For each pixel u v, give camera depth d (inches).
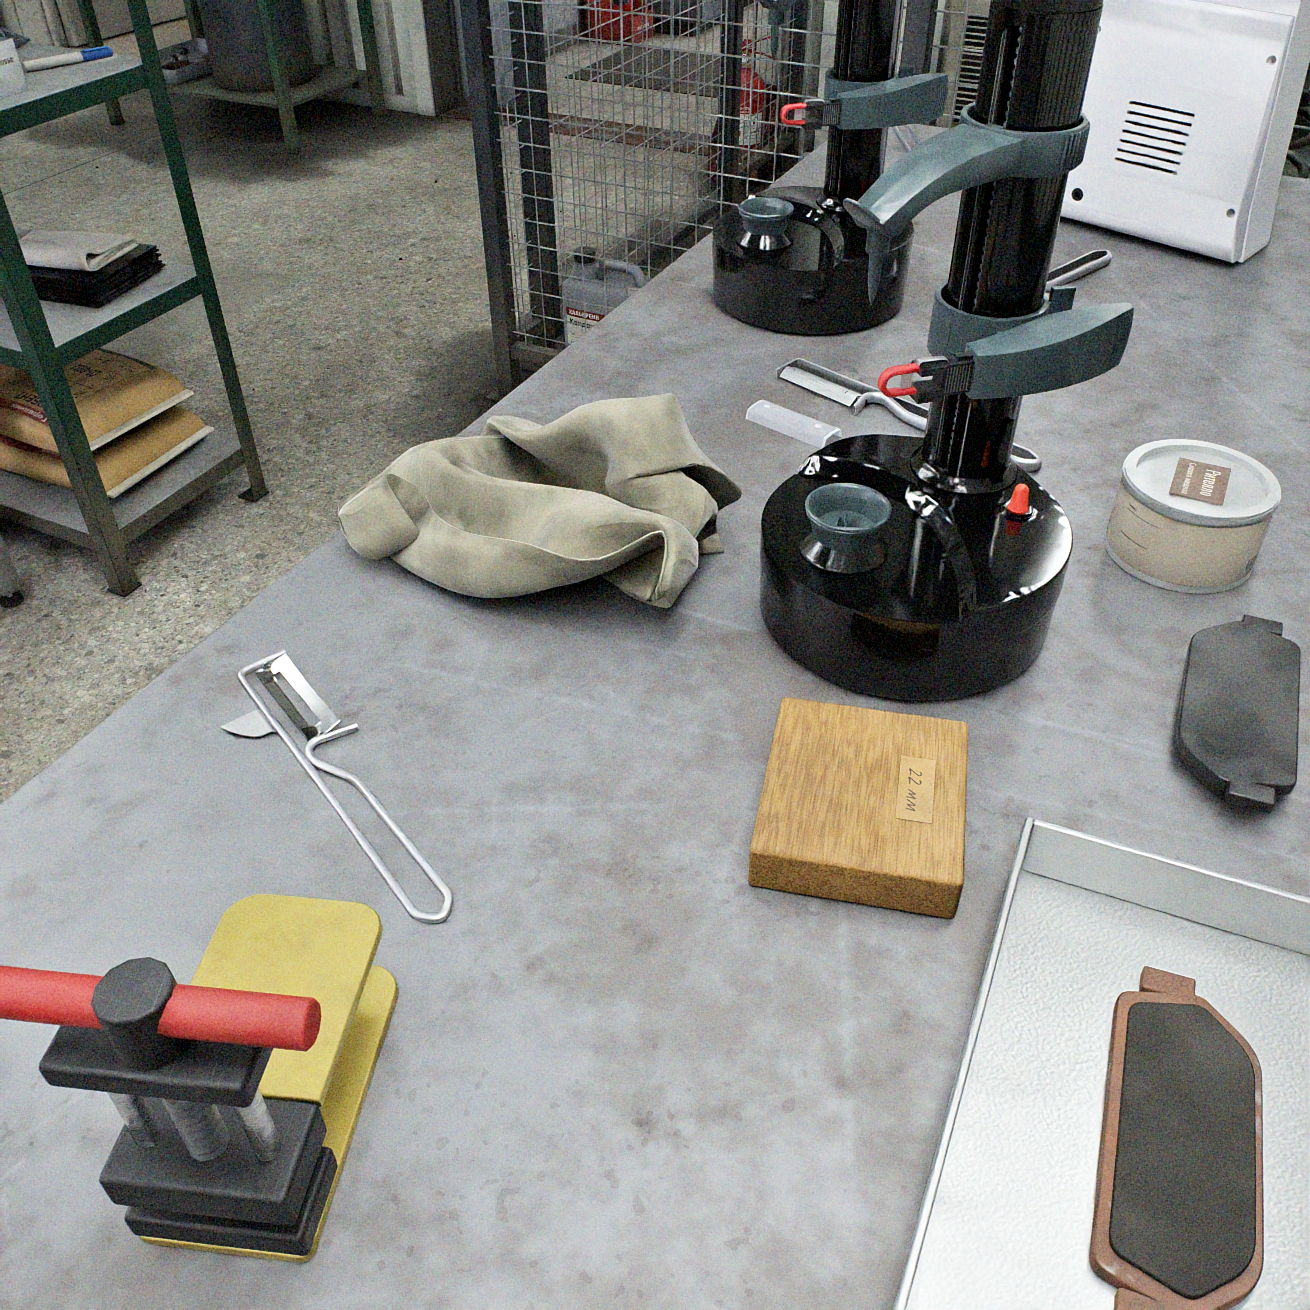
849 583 20.99
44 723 72.92
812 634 21.39
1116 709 21.29
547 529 23.42
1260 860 18.59
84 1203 14.49
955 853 17.62
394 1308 13.56
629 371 31.45
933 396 19.78
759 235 32.82
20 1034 16.30
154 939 17.53
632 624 23.22
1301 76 34.82
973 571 20.81
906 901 17.67
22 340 70.88
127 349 112.78
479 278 125.20
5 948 17.40
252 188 147.38
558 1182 14.70
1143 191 36.93
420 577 24.43
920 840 17.82
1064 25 17.61
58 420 74.03
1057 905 17.80
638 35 202.21
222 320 83.66
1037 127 18.55
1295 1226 14.10
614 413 23.51
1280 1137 14.96
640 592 23.13
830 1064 15.93
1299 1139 14.94
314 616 23.45
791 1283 13.77
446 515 24.96
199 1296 13.66
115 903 18.04
